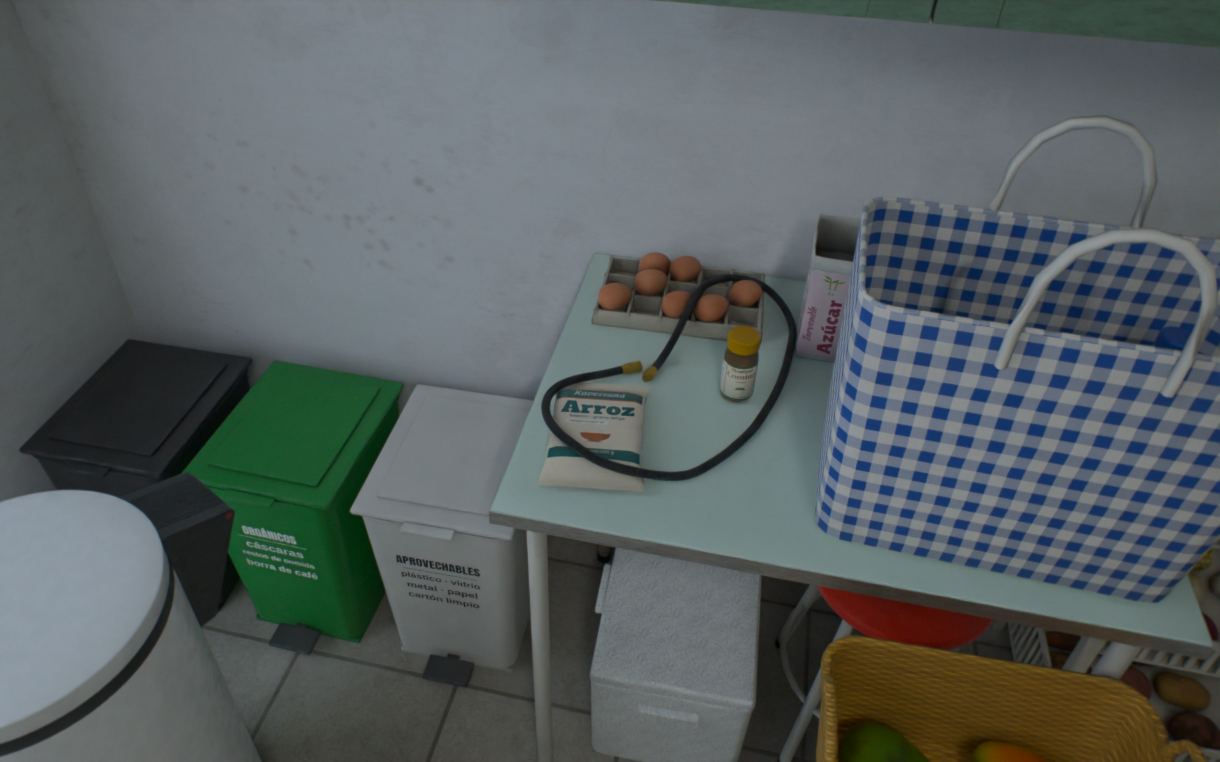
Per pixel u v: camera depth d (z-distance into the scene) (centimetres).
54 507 113.7
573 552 196.0
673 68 128.8
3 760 95.1
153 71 149.3
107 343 181.6
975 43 117.5
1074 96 118.7
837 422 92.8
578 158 141.3
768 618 183.4
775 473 112.0
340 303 172.5
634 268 145.4
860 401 88.4
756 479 111.1
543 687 136.0
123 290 183.9
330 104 145.5
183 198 165.1
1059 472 87.0
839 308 122.6
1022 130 123.0
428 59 136.6
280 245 166.8
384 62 138.6
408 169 149.9
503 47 132.7
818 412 120.8
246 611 183.7
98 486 160.1
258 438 158.7
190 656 114.3
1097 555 92.8
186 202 165.5
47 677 95.6
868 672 110.5
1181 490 84.6
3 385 157.3
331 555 158.4
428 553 151.2
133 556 107.9
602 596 156.6
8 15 146.8
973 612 98.5
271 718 165.7
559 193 146.1
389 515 146.1
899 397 86.5
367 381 171.8
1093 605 97.2
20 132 152.7
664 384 125.0
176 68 147.9
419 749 161.4
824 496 99.9
